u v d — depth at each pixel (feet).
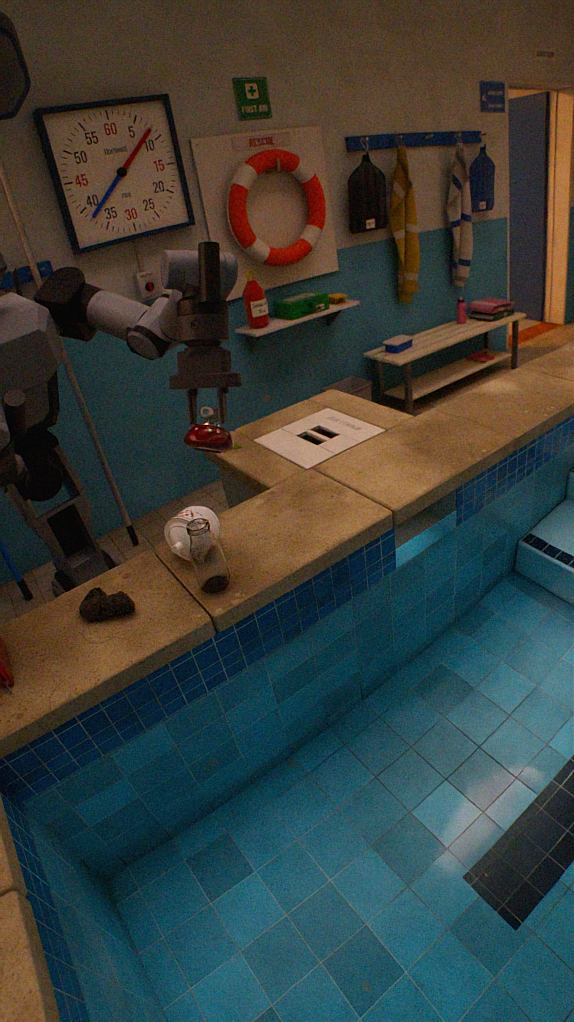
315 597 3.707
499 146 11.187
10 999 1.566
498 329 13.738
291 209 8.864
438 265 11.543
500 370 13.021
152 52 6.574
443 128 10.068
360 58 8.385
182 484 9.903
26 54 5.786
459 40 9.388
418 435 4.624
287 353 10.137
